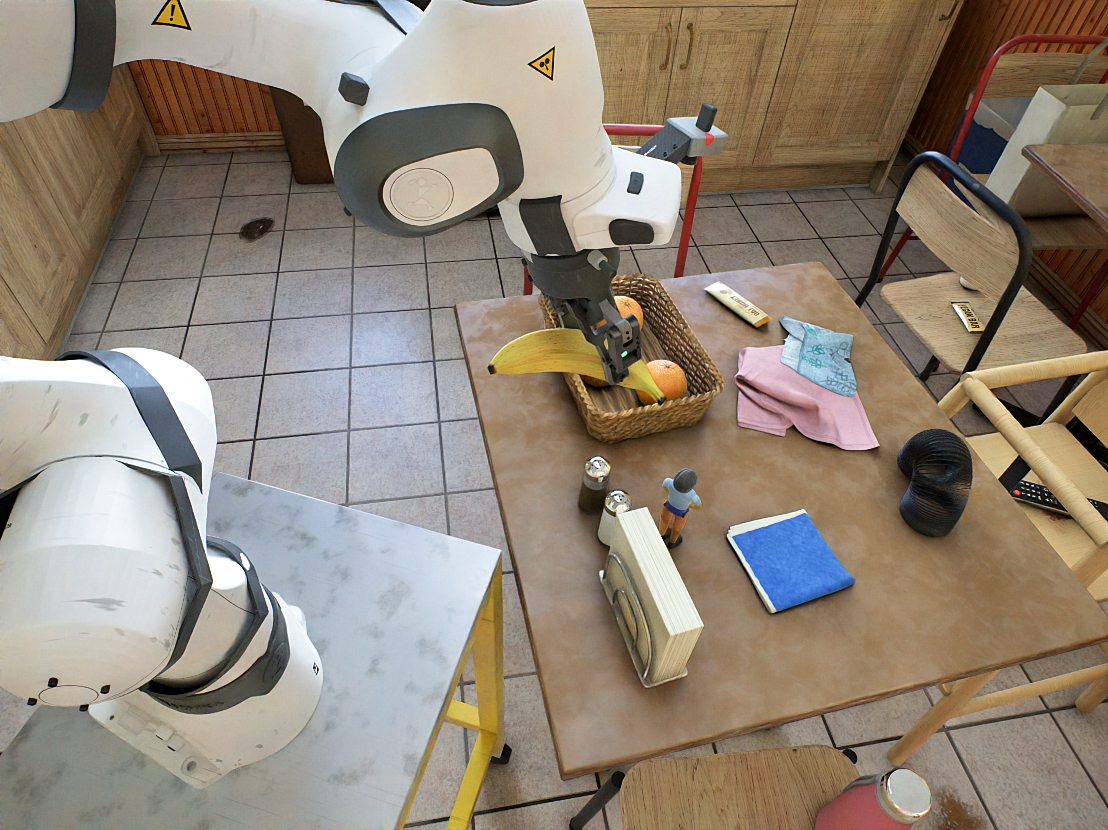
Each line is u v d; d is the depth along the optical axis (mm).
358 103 392
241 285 2356
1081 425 1955
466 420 2008
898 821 785
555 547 894
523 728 1453
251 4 424
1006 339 1652
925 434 962
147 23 398
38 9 312
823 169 2889
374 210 422
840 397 1095
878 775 815
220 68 446
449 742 1428
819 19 2372
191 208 2641
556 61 394
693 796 969
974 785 1423
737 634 827
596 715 758
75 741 684
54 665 377
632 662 799
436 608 794
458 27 378
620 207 479
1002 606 868
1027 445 1087
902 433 1053
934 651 825
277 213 2646
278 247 2506
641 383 664
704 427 1042
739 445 1022
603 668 793
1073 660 1610
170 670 542
